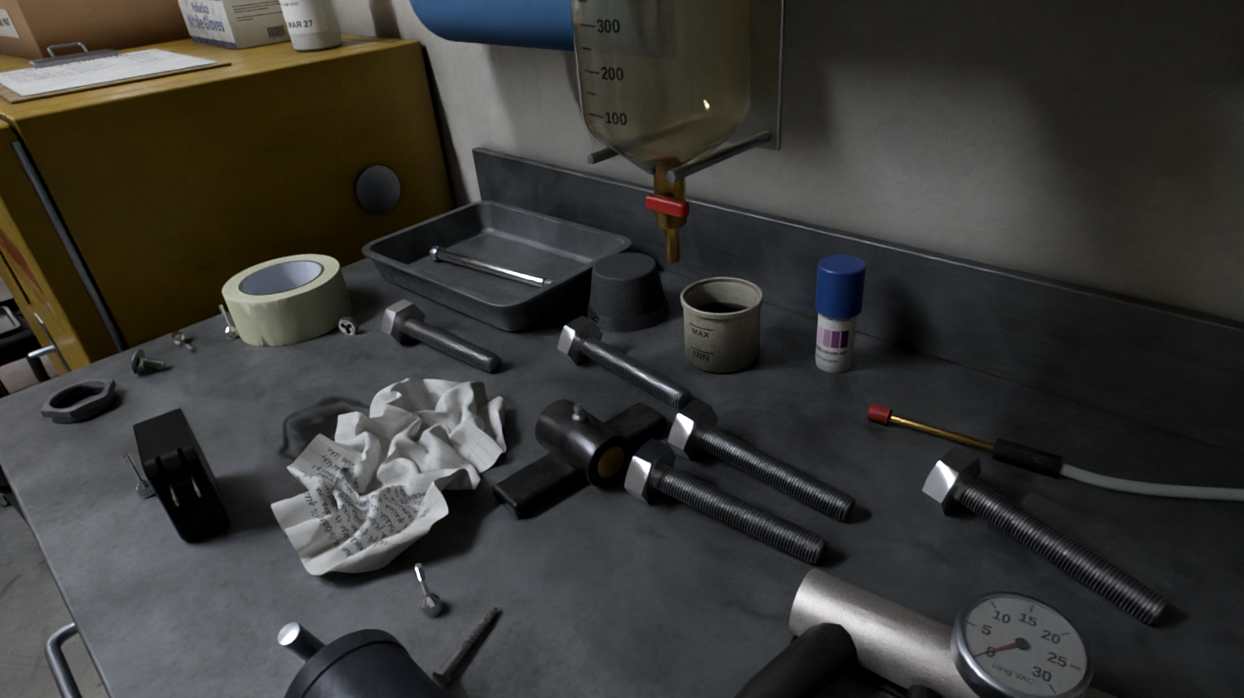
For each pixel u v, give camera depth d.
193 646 0.416
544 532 0.473
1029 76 0.491
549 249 0.867
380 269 0.819
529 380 0.631
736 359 0.609
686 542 0.456
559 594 0.429
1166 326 0.484
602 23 0.306
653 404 0.587
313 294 0.712
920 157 0.566
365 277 0.847
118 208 0.766
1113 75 0.458
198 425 0.609
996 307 0.559
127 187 0.766
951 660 0.332
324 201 0.926
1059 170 0.503
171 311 0.835
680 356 0.646
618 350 0.663
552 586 0.434
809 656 0.347
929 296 0.594
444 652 0.400
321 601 0.437
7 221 0.732
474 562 0.455
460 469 0.485
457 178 1.046
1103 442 0.508
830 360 0.600
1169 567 0.413
